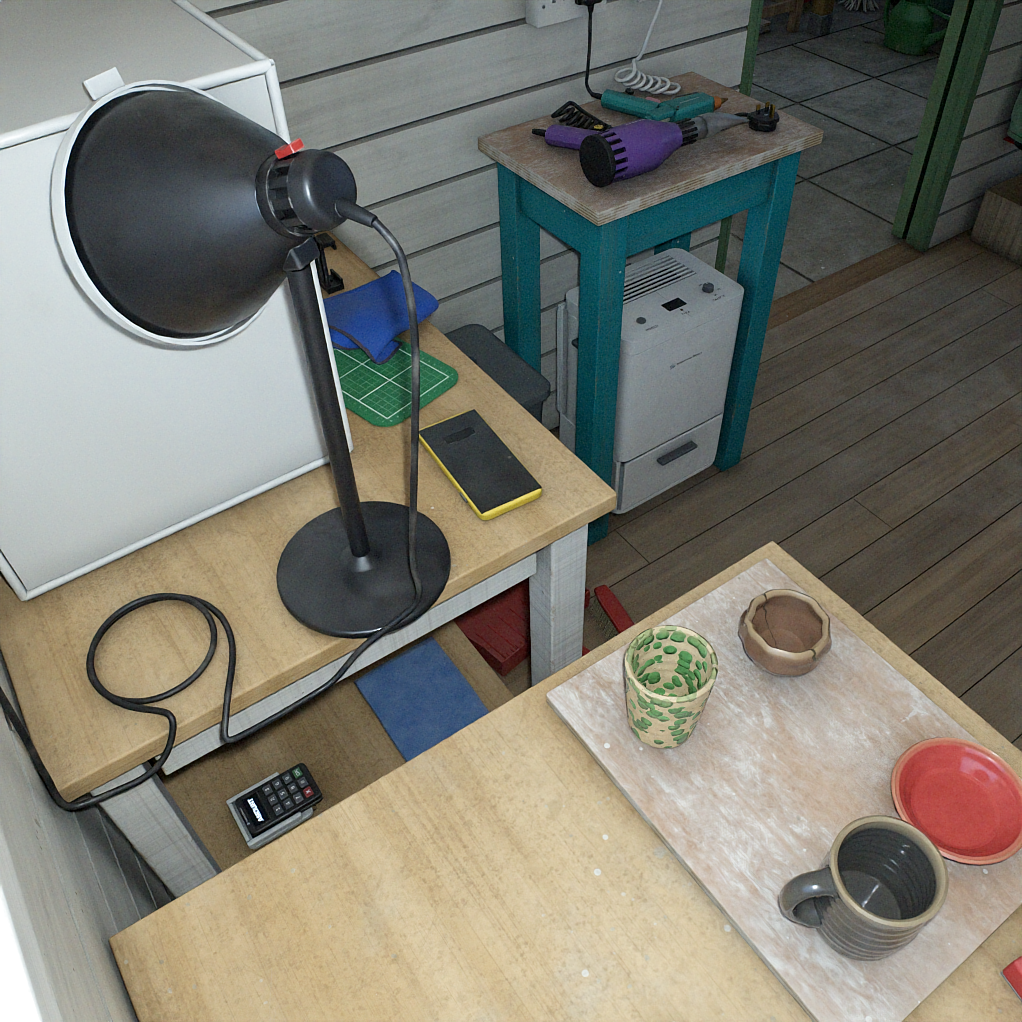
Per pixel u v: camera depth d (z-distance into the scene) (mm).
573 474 974
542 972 647
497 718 795
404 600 844
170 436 859
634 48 1675
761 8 1791
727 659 816
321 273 1208
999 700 1669
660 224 1503
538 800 740
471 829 725
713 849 695
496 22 1483
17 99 678
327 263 1285
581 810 733
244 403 886
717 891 672
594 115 1610
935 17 4251
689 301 1720
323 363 698
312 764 1404
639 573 1908
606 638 1796
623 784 735
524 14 1503
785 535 1970
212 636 831
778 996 630
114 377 789
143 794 833
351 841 720
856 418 2229
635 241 1493
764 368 2375
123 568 900
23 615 861
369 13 1353
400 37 1405
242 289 637
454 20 1439
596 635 1802
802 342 2450
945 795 712
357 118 1447
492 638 1800
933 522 1983
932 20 3805
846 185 3066
